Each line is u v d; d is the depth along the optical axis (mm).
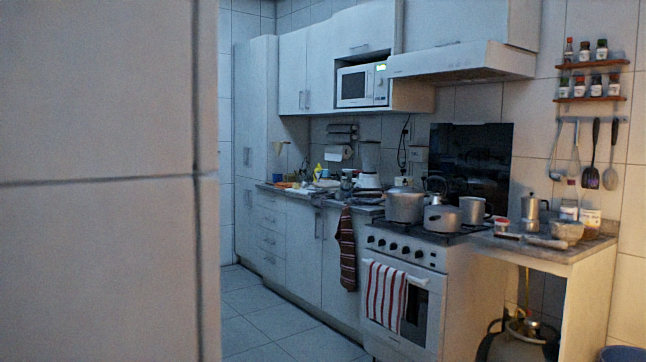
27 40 688
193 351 936
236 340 2540
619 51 1746
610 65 1773
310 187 3002
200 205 915
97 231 788
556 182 1994
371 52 2439
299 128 3565
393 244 2009
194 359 940
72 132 745
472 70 1901
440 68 1939
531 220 1837
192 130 895
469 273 1919
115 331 826
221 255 3899
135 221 830
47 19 702
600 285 1707
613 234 1786
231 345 2478
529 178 2101
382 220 2359
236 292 3298
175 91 852
